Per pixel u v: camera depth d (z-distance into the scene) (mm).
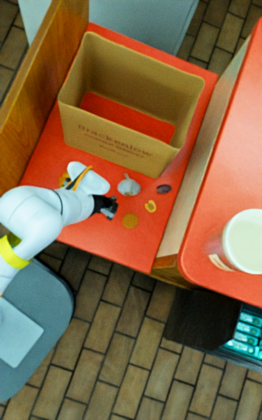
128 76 1004
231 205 853
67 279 1673
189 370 1686
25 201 607
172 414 1649
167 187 1127
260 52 922
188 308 1369
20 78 820
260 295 831
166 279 1514
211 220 842
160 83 982
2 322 1322
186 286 1495
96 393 1620
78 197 735
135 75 987
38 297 1360
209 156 908
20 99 839
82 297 1670
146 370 1661
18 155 984
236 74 956
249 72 909
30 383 1590
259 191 867
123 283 1703
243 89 901
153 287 1719
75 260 1690
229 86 988
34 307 1353
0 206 606
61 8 883
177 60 1219
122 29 1534
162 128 1178
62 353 1625
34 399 1583
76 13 1023
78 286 1675
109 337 1661
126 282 1706
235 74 969
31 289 1361
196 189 913
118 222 1116
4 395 1298
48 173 1109
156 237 1124
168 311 1712
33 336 1329
